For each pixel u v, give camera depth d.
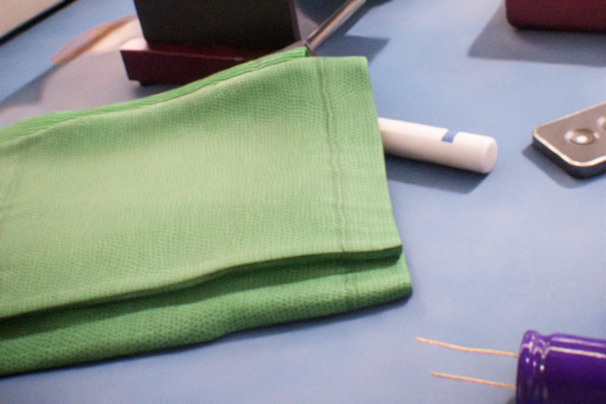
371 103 0.376
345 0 0.550
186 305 0.299
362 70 0.383
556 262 0.299
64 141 0.390
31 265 0.320
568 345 0.232
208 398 0.269
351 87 0.380
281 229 0.318
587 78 0.410
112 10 0.604
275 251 0.305
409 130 0.365
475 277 0.299
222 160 0.362
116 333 0.294
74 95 0.487
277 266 0.309
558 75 0.417
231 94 0.388
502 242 0.313
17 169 0.384
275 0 0.423
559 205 0.327
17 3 0.581
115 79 0.498
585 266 0.295
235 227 0.322
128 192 0.352
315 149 0.357
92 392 0.280
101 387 0.281
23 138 0.400
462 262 0.307
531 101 0.399
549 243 0.309
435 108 0.408
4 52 0.565
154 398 0.273
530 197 0.334
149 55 0.467
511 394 0.252
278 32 0.432
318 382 0.268
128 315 0.300
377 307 0.293
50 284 0.311
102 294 0.303
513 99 0.404
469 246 0.314
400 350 0.274
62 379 0.287
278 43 0.436
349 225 0.320
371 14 0.522
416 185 0.354
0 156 0.396
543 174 0.347
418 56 0.461
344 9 0.489
